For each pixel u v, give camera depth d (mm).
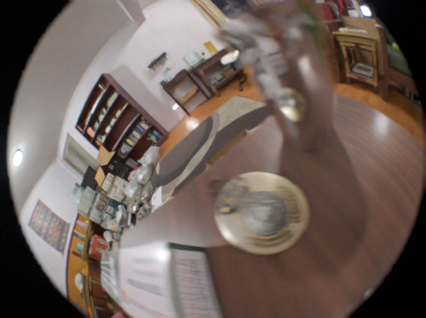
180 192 154
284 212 67
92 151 2188
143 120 2213
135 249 70
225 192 107
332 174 61
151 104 2303
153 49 1687
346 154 58
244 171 115
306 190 69
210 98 2444
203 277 58
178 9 1269
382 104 237
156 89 2178
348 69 450
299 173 80
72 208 1497
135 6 619
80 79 1176
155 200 1254
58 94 701
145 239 133
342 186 51
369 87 354
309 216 57
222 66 2328
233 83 2242
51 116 744
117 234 1306
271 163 102
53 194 996
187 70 2176
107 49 1221
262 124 140
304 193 69
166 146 2205
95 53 1043
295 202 68
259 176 99
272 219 69
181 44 1817
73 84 1034
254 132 140
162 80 1944
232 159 135
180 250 65
